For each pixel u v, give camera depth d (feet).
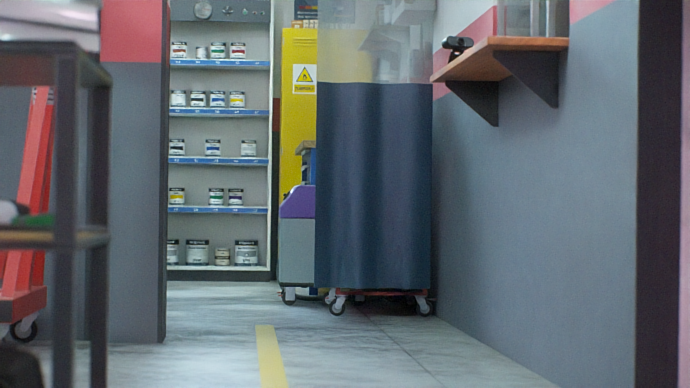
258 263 36.045
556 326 15.146
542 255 15.912
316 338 20.197
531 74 15.177
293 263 26.846
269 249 35.178
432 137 25.409
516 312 17.377
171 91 35.396
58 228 8.569
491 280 19.163
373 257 24.291
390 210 24.326
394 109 24.317
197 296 29.221
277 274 28.535
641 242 12.052
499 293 18.550
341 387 14.710
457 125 22.434
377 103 24.322
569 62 14.708
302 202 26.847
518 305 17.257
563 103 14.963
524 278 16.913
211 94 35.417
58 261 8.568
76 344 18.819
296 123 34.713
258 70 36.079
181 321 22.835
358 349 18.702
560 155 15.074
